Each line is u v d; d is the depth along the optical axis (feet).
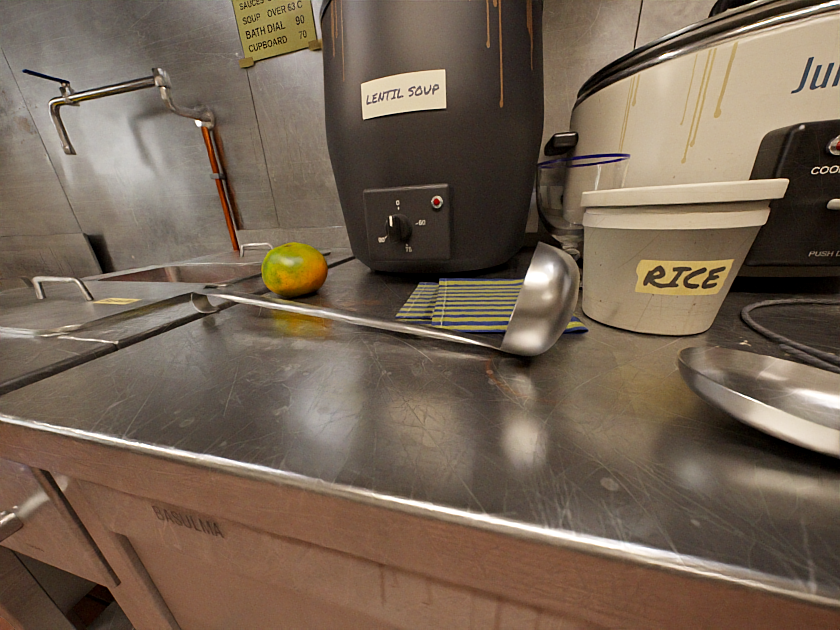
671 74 0.976
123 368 0.709
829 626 0.257
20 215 3.906
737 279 1.151
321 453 0.428
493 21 1.016
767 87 0.849
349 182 1.315
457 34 0.997
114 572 0.892
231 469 0.417
